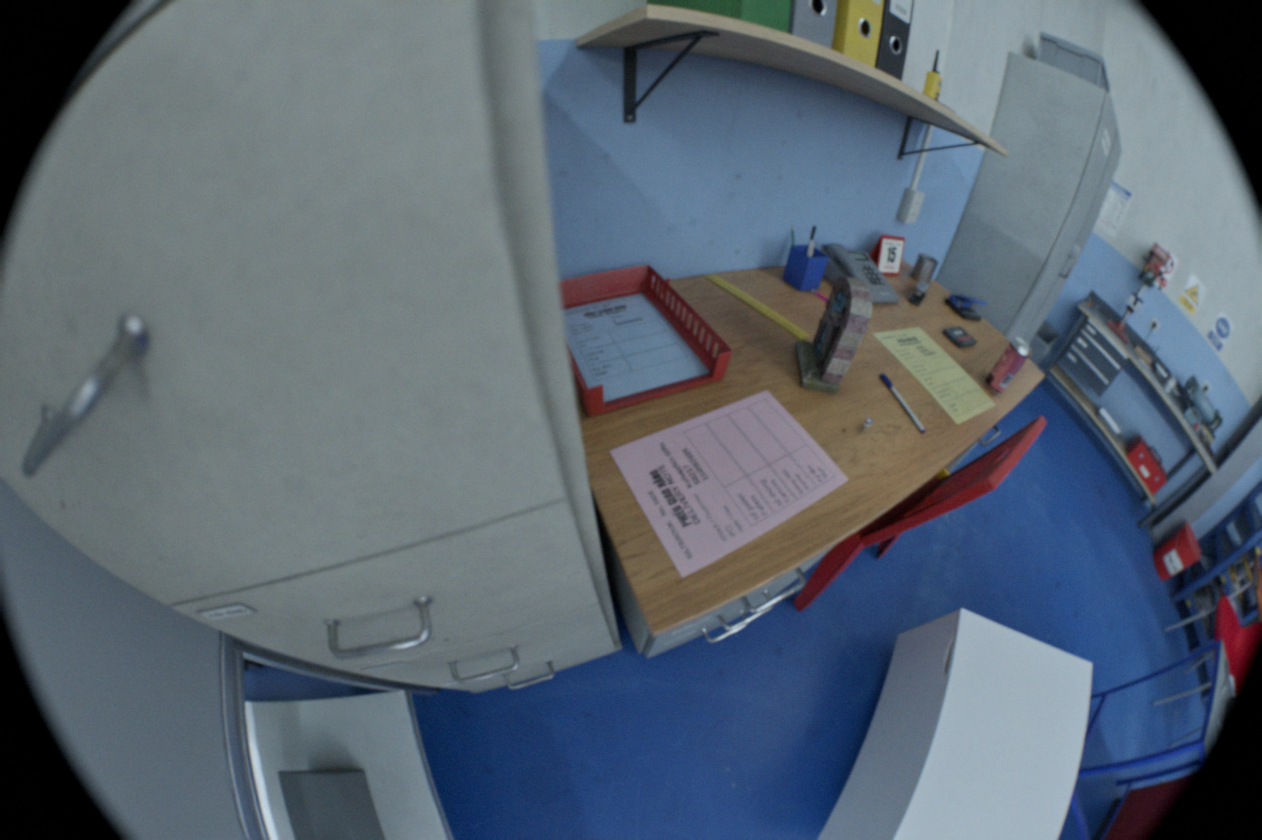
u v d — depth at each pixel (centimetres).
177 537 11.5
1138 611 65.0
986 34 41.2
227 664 24.1
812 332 75.0
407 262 10.3
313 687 77.3
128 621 11.0
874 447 54.5
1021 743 36.6
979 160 85.8
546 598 38.7
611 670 94.5
